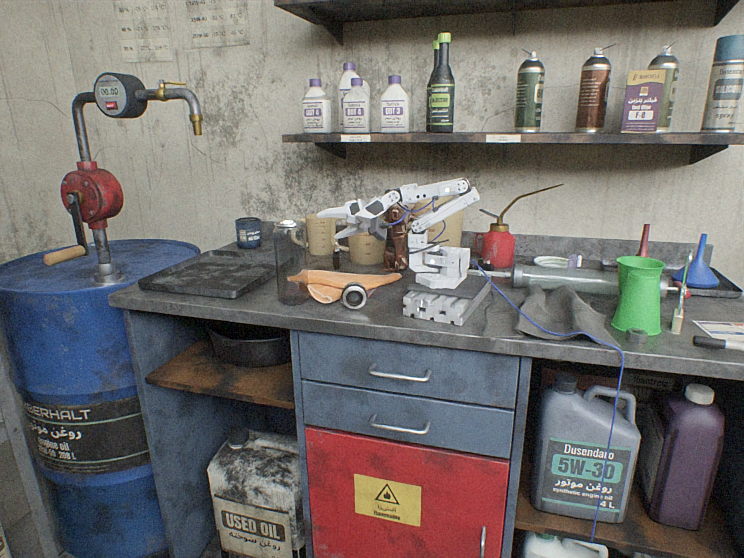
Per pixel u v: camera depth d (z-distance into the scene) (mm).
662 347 802
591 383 1048
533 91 1152
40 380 1256
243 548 1386
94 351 1239
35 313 1191
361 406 996
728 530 956
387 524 1074
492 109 1307
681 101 1176
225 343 1169
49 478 1370
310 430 1056
